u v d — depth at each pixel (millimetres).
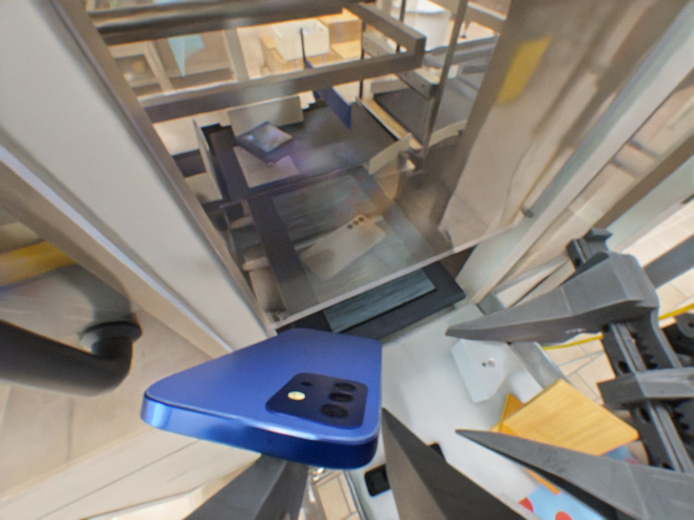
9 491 288
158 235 128
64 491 354
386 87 906
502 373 369
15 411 470
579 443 303
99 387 124
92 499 436
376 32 1245
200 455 556
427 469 71
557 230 713
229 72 3054
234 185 654
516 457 111
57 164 92
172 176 133
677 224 1815
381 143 757
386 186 977
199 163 1357
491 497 61
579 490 123
